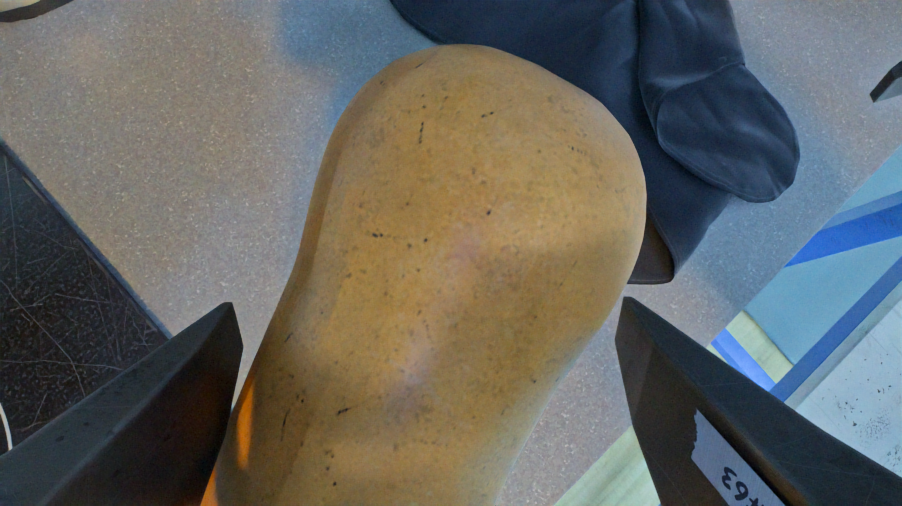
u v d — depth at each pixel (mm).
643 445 93
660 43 329
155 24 324
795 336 1262
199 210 308
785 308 1275
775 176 331
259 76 324
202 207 308
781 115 340
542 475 298
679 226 314
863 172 343
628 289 319
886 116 351
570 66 328
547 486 297
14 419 277
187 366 81
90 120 311
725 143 326
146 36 322
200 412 85
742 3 357
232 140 316
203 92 319
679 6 336
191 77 320
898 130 350
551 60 332
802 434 68
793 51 354
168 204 307
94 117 312
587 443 302
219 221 307
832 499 59
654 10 331
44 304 287
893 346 393
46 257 291
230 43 326
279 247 308
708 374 79
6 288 287
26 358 282
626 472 1192
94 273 292
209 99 319
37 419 278
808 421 70
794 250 331
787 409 72
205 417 87
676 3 336
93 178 306
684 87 336
